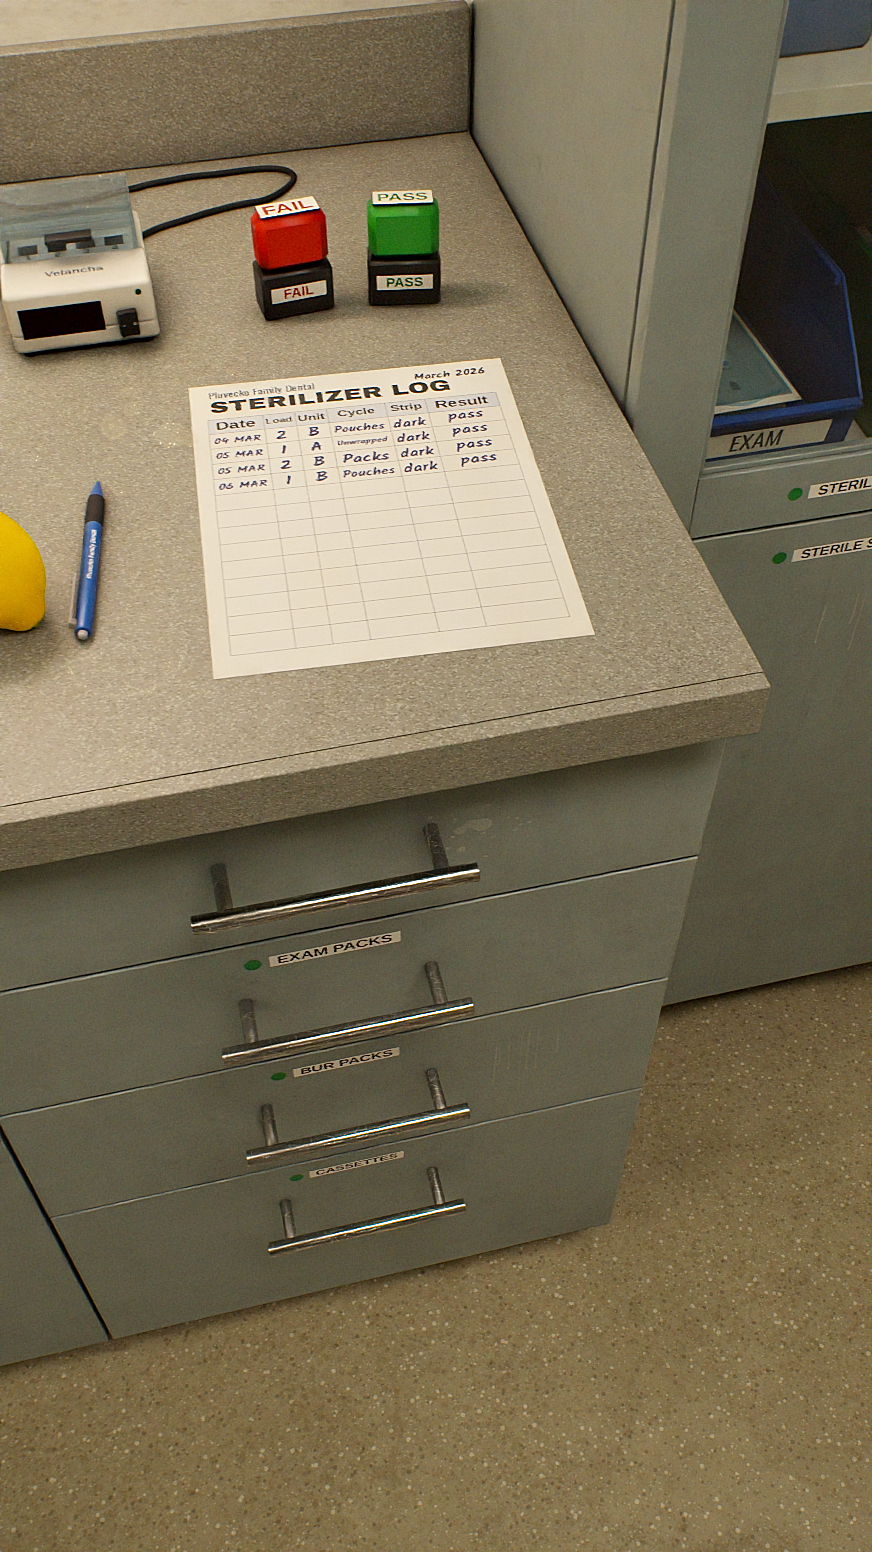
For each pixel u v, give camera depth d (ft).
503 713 2.461
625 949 3.269
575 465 2.919
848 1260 4.833
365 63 3.695
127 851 2.581
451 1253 4.451
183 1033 3.098
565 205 3.222
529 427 3.006
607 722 2.470
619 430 2.998
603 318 3.099
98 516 2.770
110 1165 3.481
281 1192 3.825
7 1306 3.971
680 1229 4.907
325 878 2.786
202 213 3.585
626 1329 4.684
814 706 3.962
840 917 4.917
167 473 2.908
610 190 2.910
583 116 2.993
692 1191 4.997
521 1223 4.398
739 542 3.398
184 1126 3.418
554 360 3.170
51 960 2.780
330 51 3.651
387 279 3.258
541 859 2.911
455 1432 4.476
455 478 2.891
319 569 2.709
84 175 3.745
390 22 3.631
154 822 2.390
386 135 3.853
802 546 3.459
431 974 3.086
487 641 2.577
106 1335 4.310
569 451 2.951
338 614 2.626
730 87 2.520
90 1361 4.624
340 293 3.358
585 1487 4.370
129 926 2.755
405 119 3.832
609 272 3.007
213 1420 4.503
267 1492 4.364
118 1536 4.286
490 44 3.591
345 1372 4.598
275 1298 4.393
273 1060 3.284
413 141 3.864
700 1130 5.150
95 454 2.951
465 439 2.977
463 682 2.511
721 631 2.594
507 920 3.057
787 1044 5.380
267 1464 4.417
